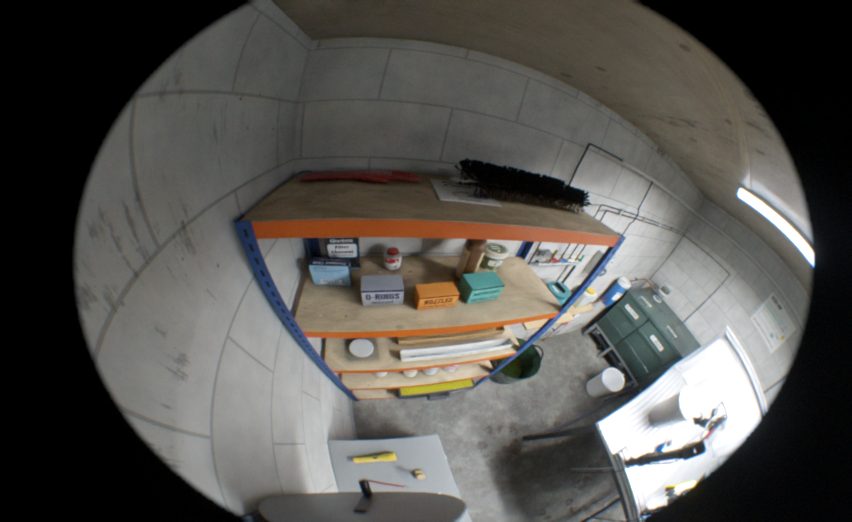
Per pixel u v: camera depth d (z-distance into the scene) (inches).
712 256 45.86
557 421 52.36
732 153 7.94
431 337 41.60
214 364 7.64
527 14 5.08
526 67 17.42
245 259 14.03
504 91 20.38
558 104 22.15
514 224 17.05
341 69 14.53
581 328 93.85
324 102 17.40
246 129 9.83
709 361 25.97
